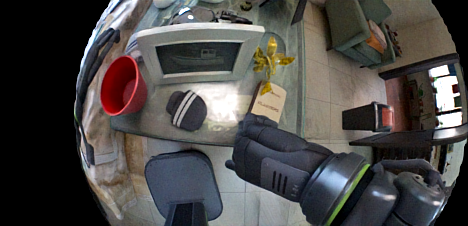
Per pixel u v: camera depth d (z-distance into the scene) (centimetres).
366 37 106.0
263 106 31.6
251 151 12.5
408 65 148.0
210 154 100.2
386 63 139.3
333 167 9.0
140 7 46.0
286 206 119.3
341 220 7.1
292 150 11.4
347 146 155.0
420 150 102.5
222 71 29.2
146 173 59.9
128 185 57.8
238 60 26.0
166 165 66.4
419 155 102.4
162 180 63.8
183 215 52.6
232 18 31.5
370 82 190.0
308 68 141.4
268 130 12.5
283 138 11.9
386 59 134.9
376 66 153.7
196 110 24.6
